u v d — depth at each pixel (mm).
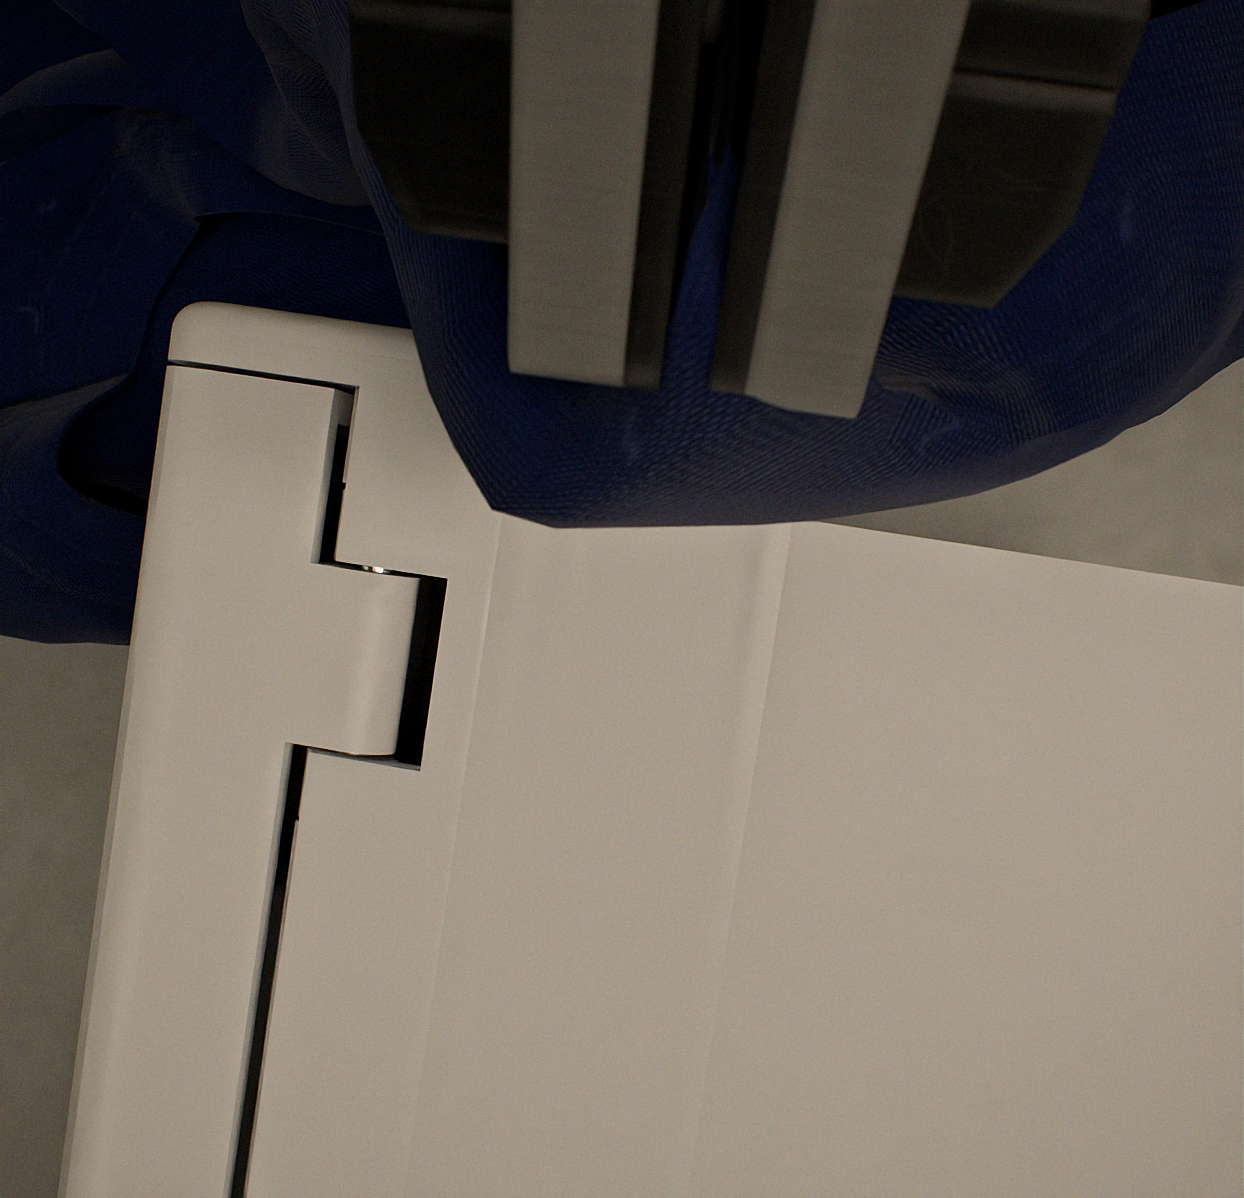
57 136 246
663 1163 125
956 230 66
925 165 59
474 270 85
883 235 62
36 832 273
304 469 126
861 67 56
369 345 125
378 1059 128
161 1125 130
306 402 126
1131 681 120
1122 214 93
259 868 128
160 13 230
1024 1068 122
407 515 125
